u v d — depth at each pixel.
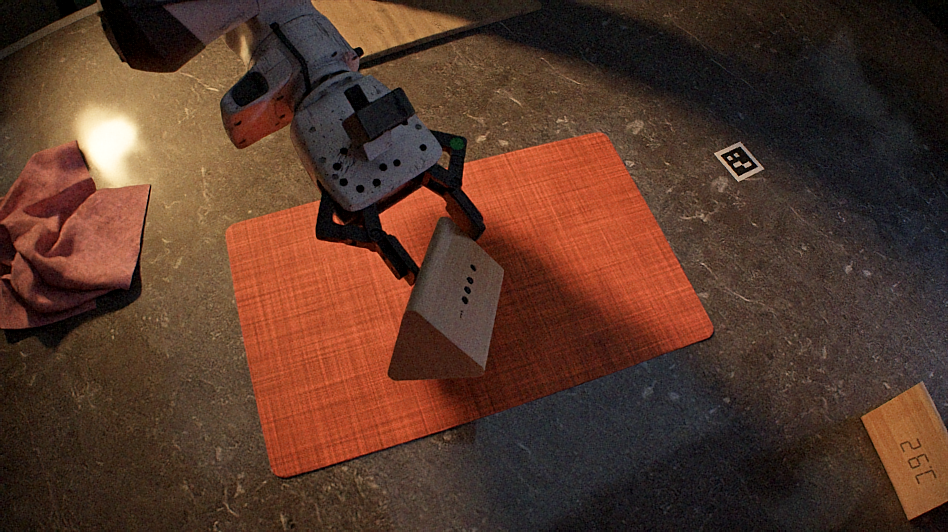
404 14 0.803
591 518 0.522
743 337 0.615
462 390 0.570
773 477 0.546
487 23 0.813
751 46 0.840
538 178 0.693
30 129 0.693
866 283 0.657
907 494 0.524
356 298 0.608
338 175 0.496
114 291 0.593
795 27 0.876
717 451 0.556
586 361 0.592
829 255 0.672
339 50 0.510
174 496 0.502
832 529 0.521
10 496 0.478
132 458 0.514
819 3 0.919
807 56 0.844
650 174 0.709
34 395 0.531
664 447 0.556
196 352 0.570
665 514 0.526
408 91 0.747
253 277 0.611
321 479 0.523
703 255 0.660
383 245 0.502
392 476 0.529
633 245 0.658
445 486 0.528
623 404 0.574
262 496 0.511
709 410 0.576
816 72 0.828
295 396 0.556
